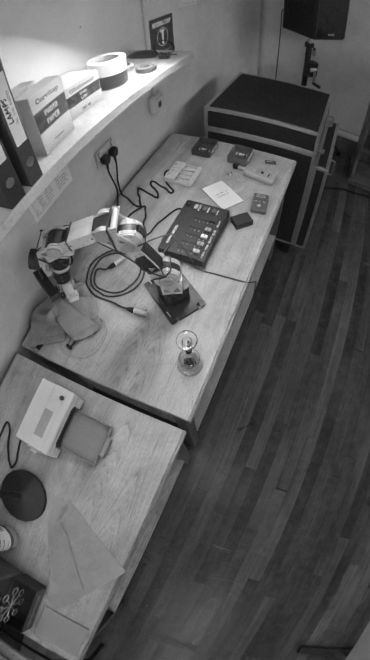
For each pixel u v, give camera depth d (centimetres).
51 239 84.8
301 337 193.7
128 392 104.7
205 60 152.1
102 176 123.4
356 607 128.4
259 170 139.8
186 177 140.5
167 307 115.0
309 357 188.8
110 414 102.0
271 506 157.5
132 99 76.0
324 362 187.4
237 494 160.7
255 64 232.8
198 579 142.2
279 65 233.1
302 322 197.5
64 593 77.6
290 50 213.6
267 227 129.5
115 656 118.8
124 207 135.6
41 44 59.1
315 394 180.3
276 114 138.7
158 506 137.3
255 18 180.9
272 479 163.2
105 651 120.0
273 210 133.2
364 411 175.3
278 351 190.7
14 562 80.9
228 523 154.6
